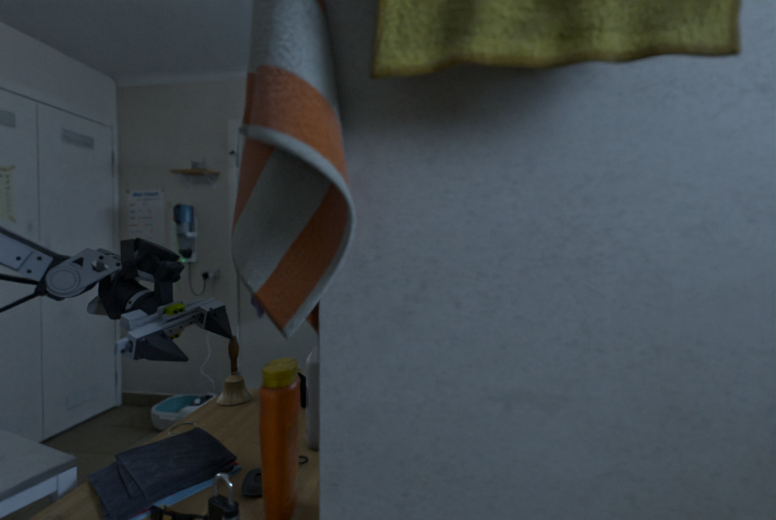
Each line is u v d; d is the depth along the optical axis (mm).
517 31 310
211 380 2676
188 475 584
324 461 430
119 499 541
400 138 410
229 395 901
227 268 2639
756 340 366
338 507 429
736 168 365
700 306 372
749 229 364
